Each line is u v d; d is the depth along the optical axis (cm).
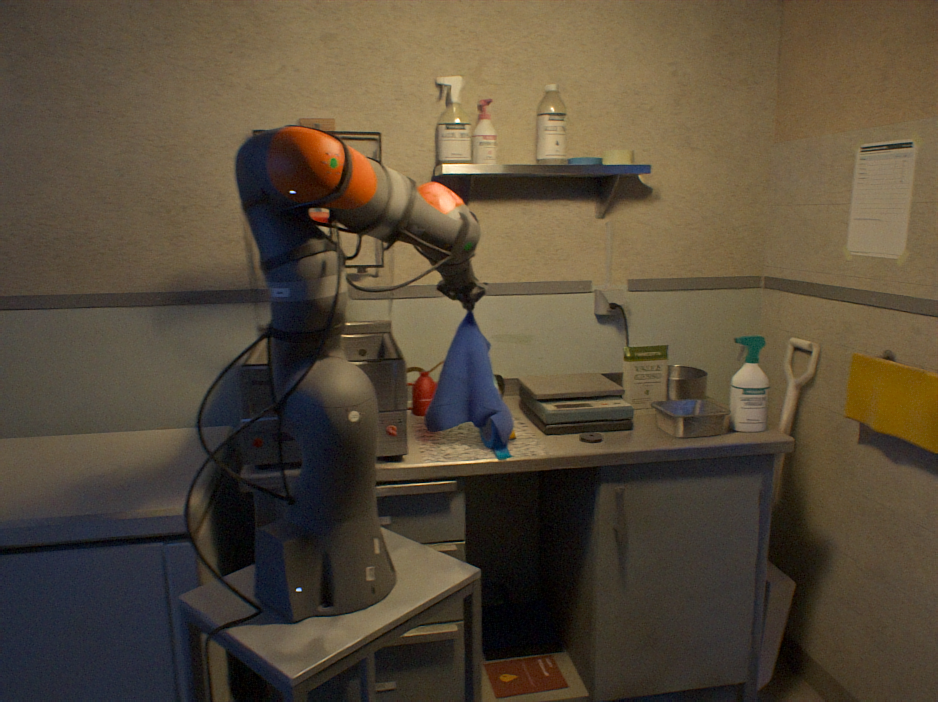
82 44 192.3
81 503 153.1
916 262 175.7
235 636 119.7
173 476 168.5
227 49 198.6
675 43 219.8
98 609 150.8
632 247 229.7
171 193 203.0
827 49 204.0
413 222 135.6
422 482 169.5
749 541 190.4
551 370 232.7
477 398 173.2
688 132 225.8
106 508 150.3
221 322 211.9
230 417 217.6
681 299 235.9
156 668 155.4
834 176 203.3
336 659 115.2
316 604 125.3
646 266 231.7
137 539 151.7
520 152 217.8
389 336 194.4
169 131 199.9
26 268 200.1
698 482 184.4
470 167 198.2
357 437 122.2
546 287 226.6
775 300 233.4
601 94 218.8
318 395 120.4
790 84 221.1
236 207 206.7
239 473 221.3
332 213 121.6
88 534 147.1
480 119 208.5
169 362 211.5
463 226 142.1
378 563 131.6
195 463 177.2
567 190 222.5
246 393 159.1
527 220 222.1
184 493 158.0
